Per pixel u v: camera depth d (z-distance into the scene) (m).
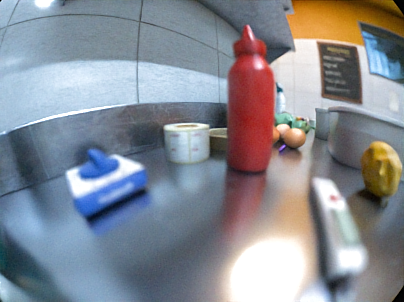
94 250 0.058
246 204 0.109
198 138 0.193
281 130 0.295
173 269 0.056
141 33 0.235
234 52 0.140
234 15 0.390
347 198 0.083
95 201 0.087
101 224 0.082
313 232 0.065
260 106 0.135
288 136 0.243
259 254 0.061
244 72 0.129
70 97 0.174
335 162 0.169
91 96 0.206
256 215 0.094
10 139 0.071
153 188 0.137
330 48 0.722
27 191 0.090
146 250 0.067
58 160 0.144
